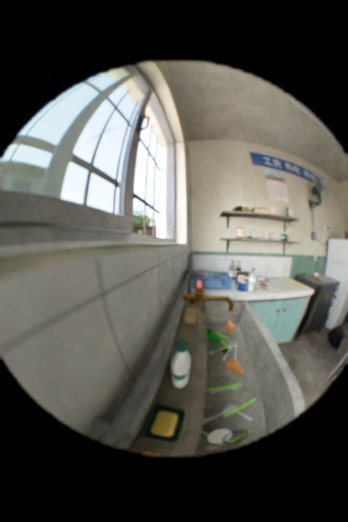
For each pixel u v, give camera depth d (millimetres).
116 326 104
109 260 100
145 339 169
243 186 1135
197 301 369
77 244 74
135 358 131
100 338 79
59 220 104
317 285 656
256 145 942
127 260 130
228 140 1035
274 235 1026
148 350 177
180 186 758
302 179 837
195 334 463
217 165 1160
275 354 261
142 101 172
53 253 51
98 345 74
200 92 316
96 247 92
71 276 61
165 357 289
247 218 1192
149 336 186
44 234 82
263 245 1189
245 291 919
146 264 181
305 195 883
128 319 128
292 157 792
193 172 1246
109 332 92
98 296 85
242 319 684
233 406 177
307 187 836
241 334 637
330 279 612
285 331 794
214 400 234
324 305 574
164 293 282
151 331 197
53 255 51
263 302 833
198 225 1342
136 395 74
